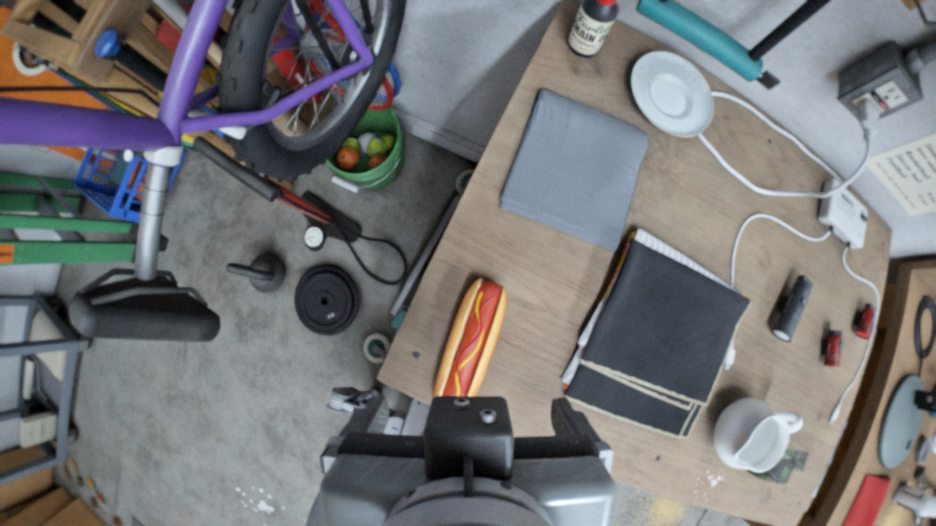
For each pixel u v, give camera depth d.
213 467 1.280
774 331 0.433
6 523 0.730
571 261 0.448
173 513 1.256
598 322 0.421
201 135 0.785
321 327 1.280
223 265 1.333
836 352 0.415
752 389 0.442
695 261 0.451
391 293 1.338
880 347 0.549
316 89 0.429
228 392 1.303
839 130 0.395
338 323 1.282
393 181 1.362
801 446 0.437
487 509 0.103
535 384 0.439
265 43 0.347
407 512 0.107
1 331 0.975
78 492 1.235
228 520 1.265
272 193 0.705
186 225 1.340
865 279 0.456
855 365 0.446
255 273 1.116
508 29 0.614
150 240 0.326
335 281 1.294
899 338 0.451
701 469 0.434
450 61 0.805
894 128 0.311
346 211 1.353
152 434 1.280
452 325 0.442
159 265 1.327
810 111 0.407
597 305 0.446
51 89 0.167
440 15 0.650
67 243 0.927
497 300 0.417
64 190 1.211
